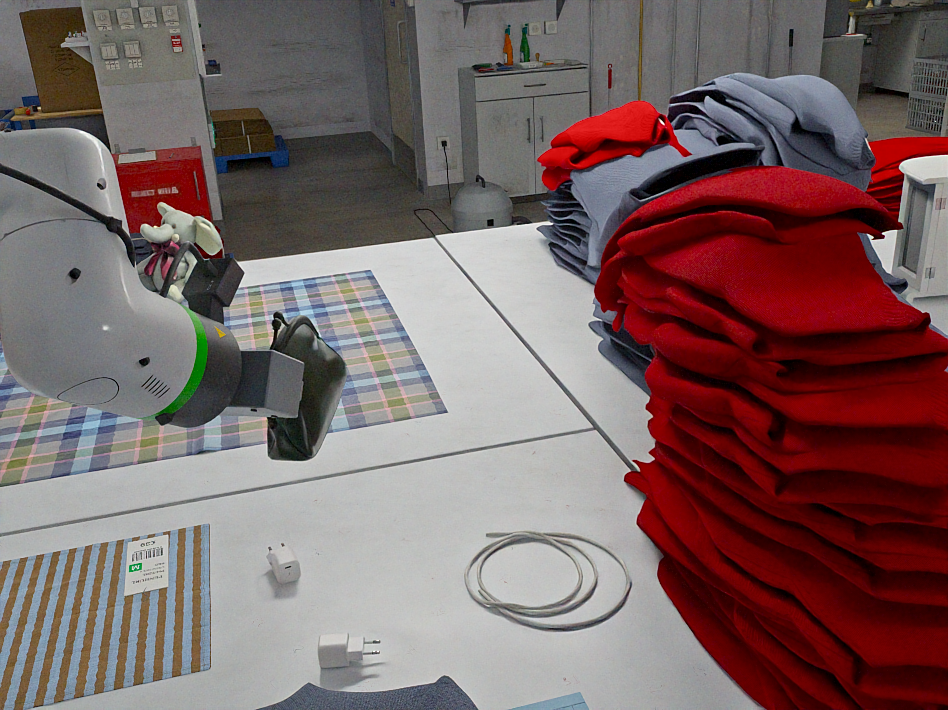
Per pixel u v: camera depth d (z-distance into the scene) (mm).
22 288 667
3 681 1055
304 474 1448
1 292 679
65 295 663
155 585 1202
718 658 1024
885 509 921
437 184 6691
